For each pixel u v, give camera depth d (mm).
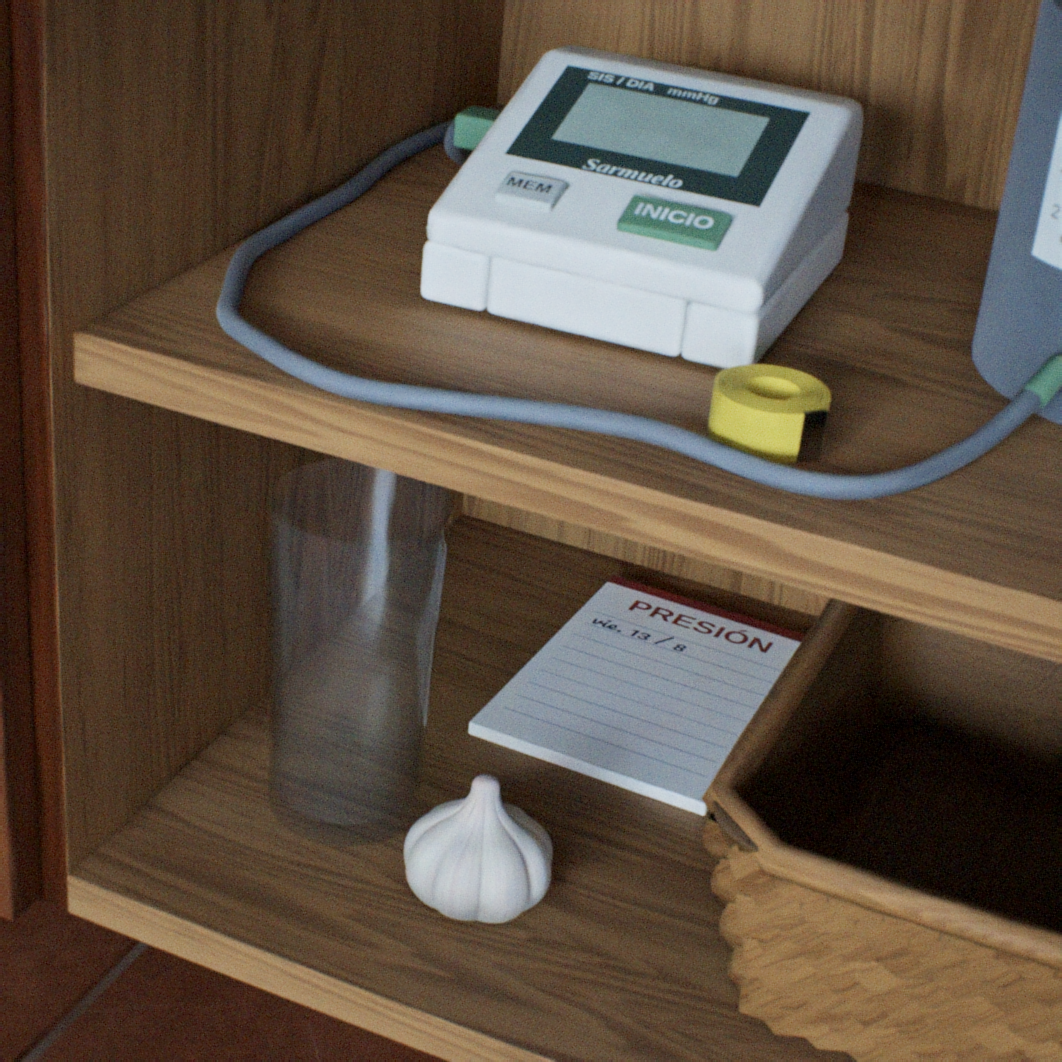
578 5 848
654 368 635
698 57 836
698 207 639
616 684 848
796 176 653
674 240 630
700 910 729
